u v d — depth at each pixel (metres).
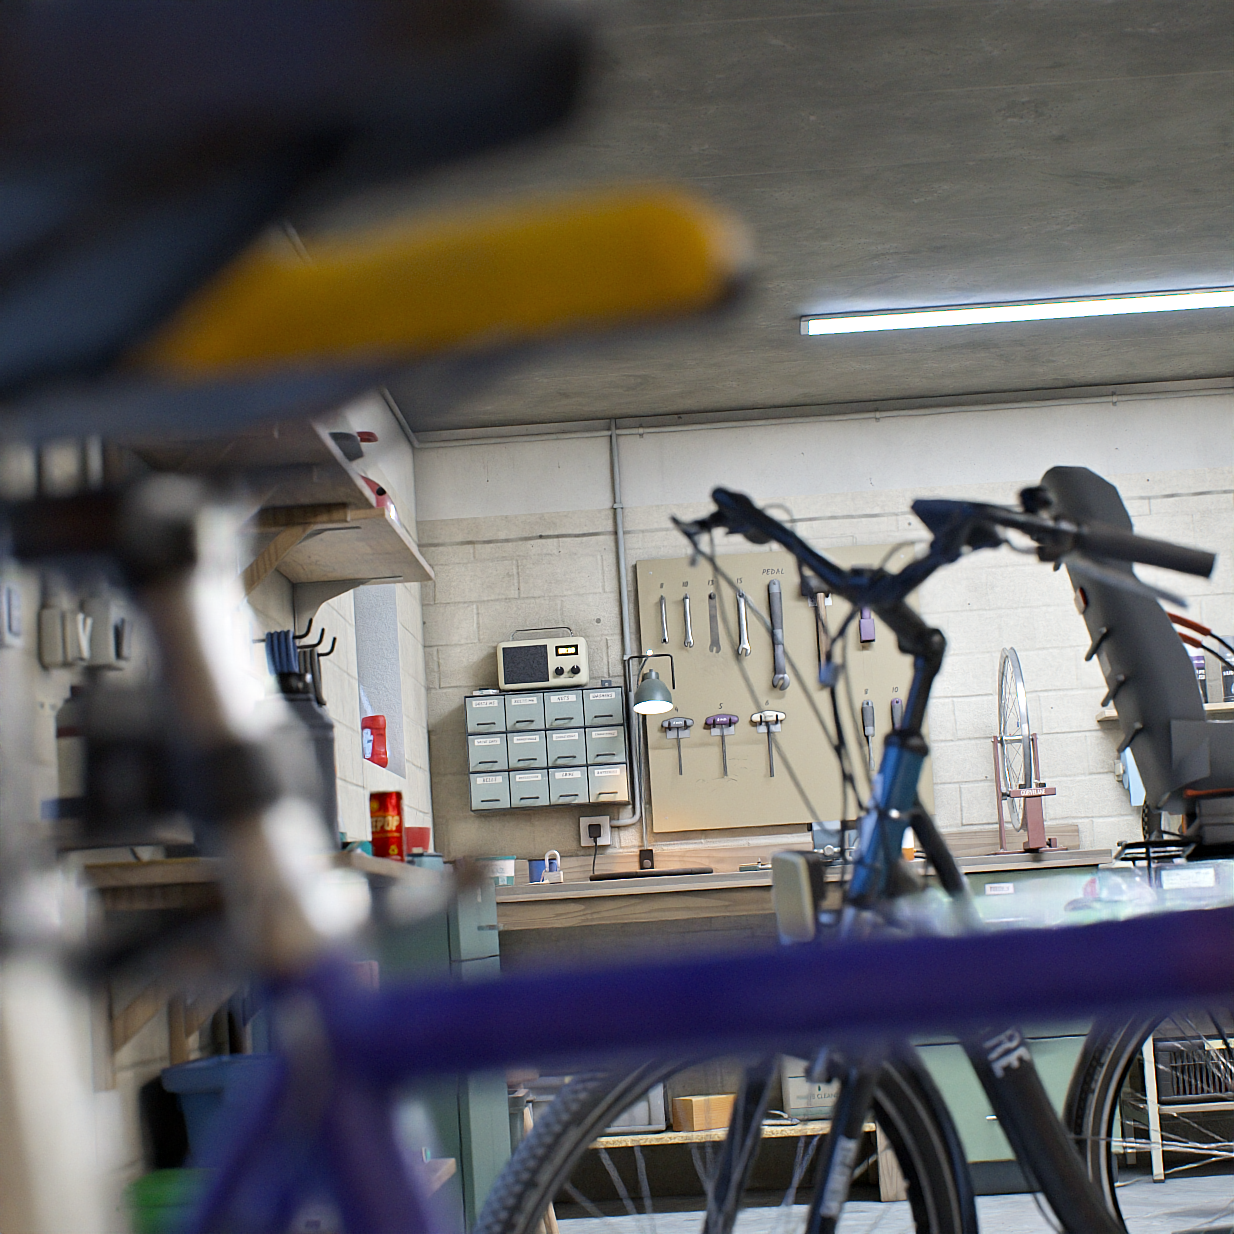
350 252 0.658
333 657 6.211
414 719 7.969
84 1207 0.466
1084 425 8.434
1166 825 6.205
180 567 0.683
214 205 0.510
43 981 0.480
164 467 0.669
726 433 8.462
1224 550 8.382
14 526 0.685
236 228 0.517
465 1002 0.646
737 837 8.332
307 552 5.194
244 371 0.693
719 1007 0.618
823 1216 2.765
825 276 6.768
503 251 0.641
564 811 8.354
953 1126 2.989
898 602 2.825
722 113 5.352
